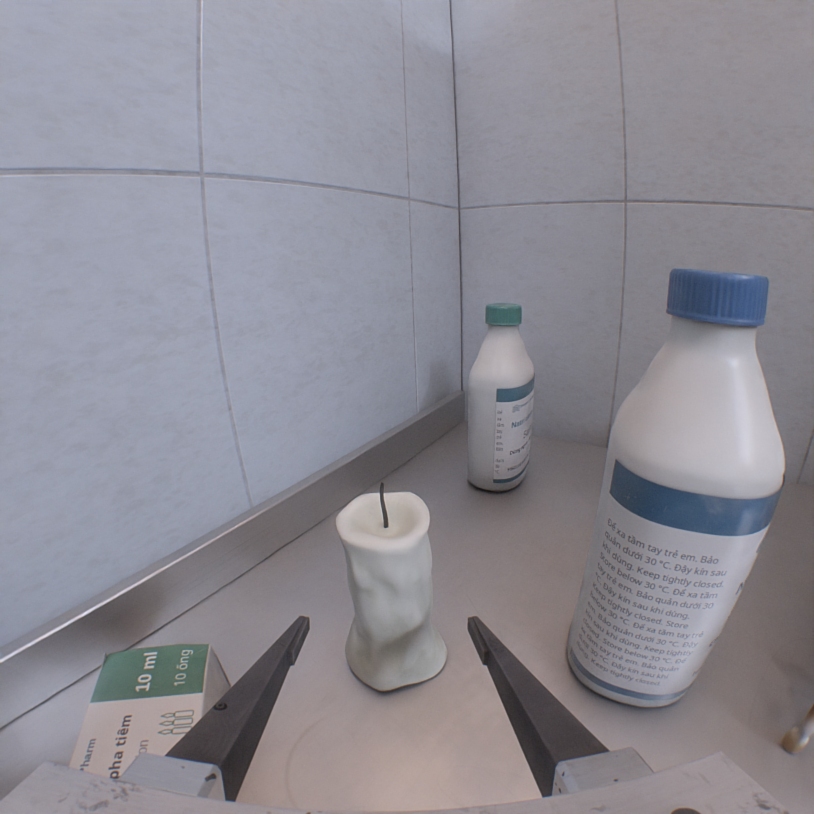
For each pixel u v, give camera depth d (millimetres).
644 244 409
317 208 326
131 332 217
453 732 174
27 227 156
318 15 275
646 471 145
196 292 251
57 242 171
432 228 478
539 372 530
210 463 278
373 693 199
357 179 359
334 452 393
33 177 152
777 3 244
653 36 324
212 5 202
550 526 343
